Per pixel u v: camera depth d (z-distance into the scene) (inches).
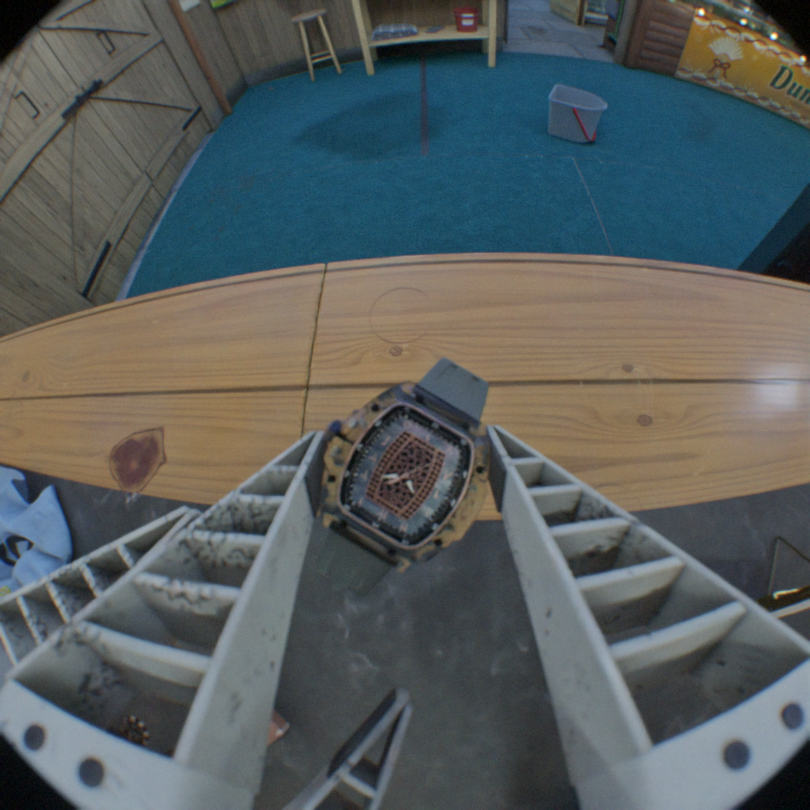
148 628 2.04
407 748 8.24
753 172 63.19
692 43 67.82
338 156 75.66
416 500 3.79
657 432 10.78
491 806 7.00
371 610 10.05
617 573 2.02
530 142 70.48
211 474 12.24
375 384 12.65
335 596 10.31
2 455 14.43
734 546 8.90
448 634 9.54
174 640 2.27
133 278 71.89
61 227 48.84
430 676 9.11
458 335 12.91
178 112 75.73
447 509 3.70
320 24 78.80
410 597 10.07
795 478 9.14
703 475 10.00
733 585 8.43
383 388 12.56
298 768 8.12
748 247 54.59
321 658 9.62
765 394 10.48
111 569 3.17
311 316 14.00
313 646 9.78
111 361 15.01
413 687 9.03
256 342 13.94
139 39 50.39
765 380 10.66
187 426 13.07
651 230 58.08
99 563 2.93
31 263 42.80
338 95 90.11
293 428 12.46
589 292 12.92
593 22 112.87
